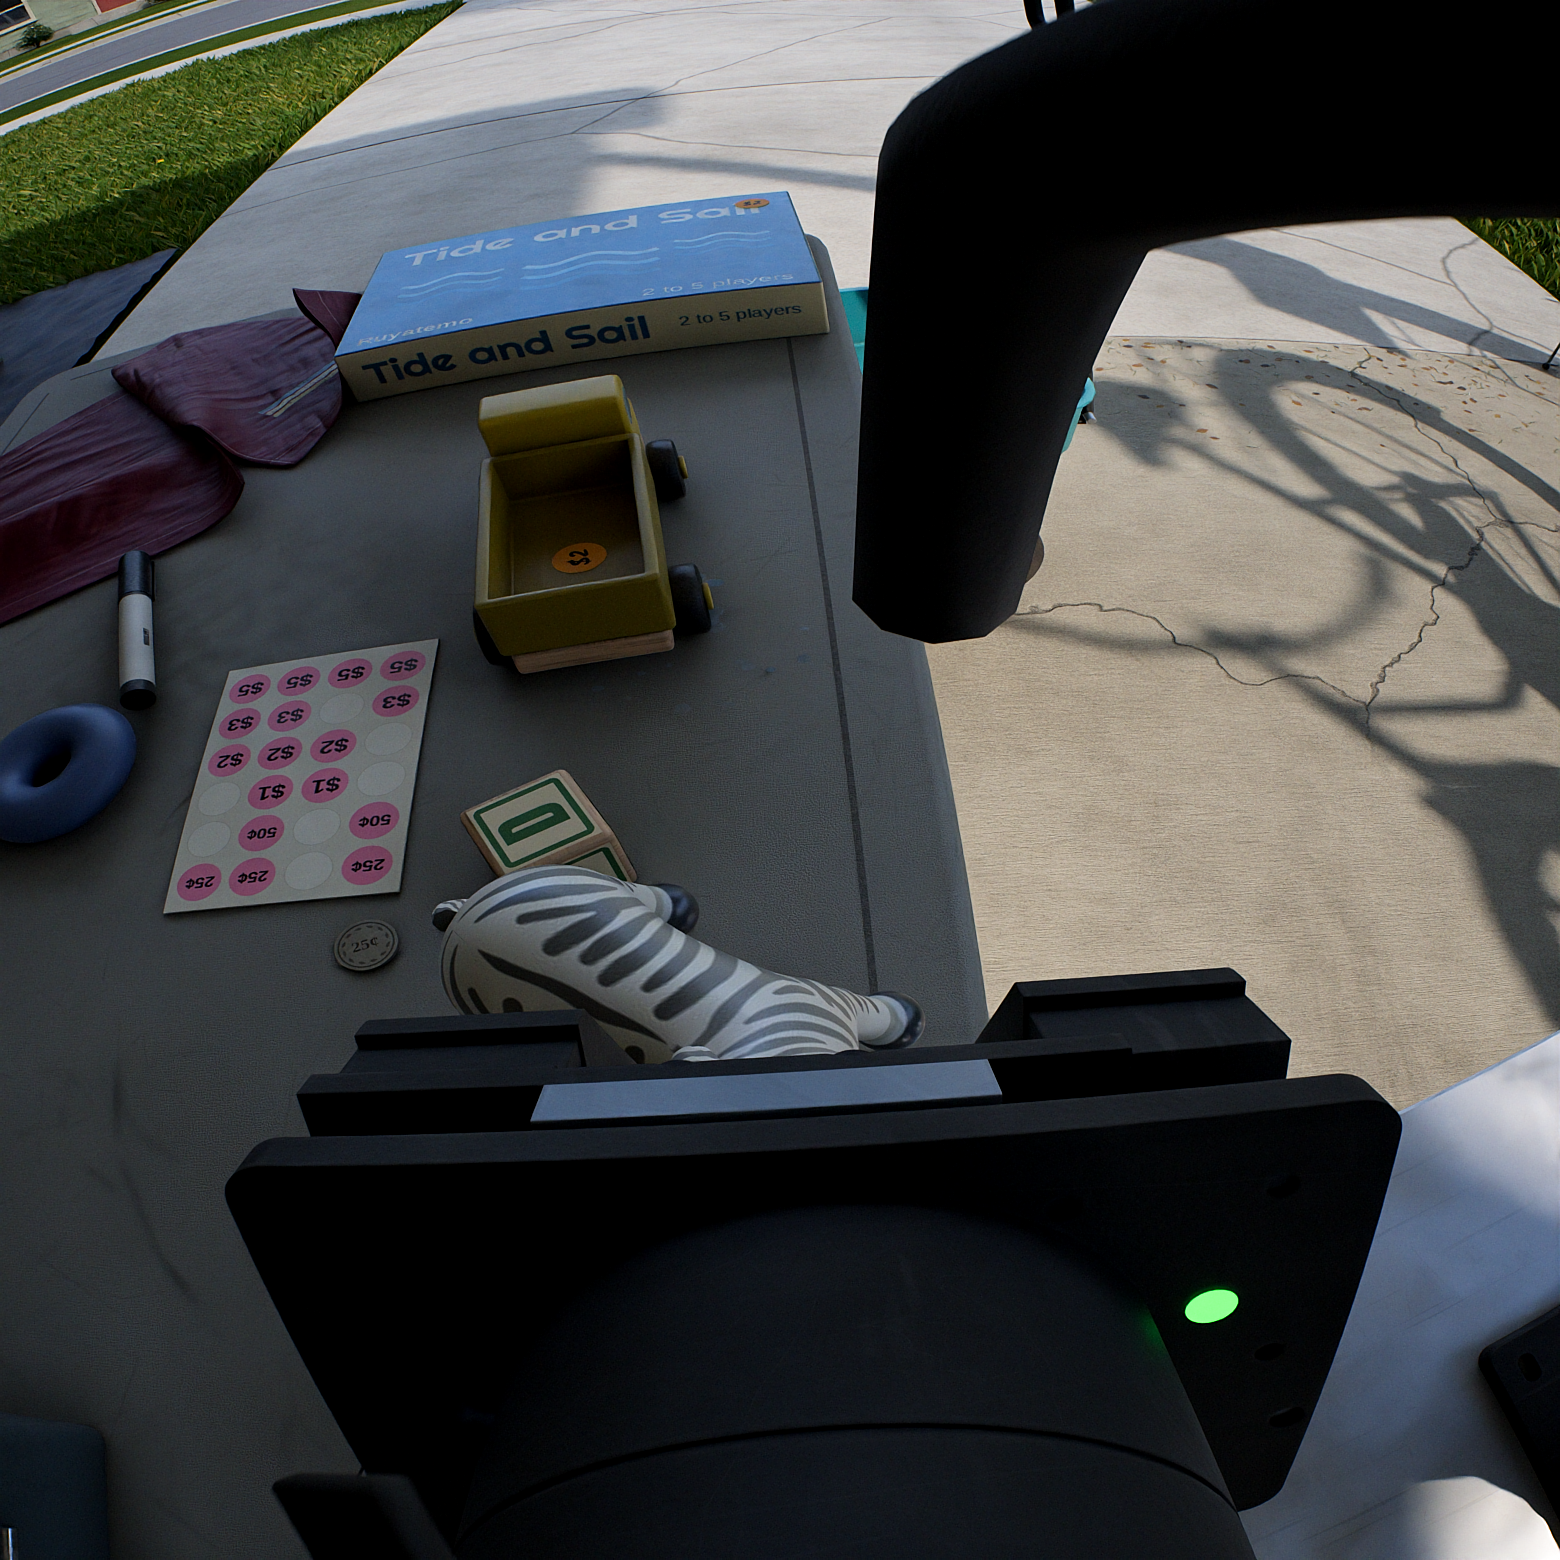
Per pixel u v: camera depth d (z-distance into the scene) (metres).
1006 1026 0.142
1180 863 1.207
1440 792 1.210
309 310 0.593
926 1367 0.075
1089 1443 0.070
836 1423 0.069
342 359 0.575
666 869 0.422
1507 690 1.268
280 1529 0.319
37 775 0.484
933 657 1.380
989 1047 0.113
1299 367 1.635
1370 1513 0.338
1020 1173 0.097
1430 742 1.243
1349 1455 0.351
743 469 0.529
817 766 0.436
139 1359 0.353
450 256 0.629
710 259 0.577
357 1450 0.115
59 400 0.701
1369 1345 0.371
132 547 0.568
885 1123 0.100
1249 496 1.475
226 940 0.432
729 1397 0.073
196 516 0.572
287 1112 0.393
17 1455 0.289
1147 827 1.233
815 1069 0.112
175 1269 0.369
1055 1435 0.070
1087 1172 0.097
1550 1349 0.347
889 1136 0.097
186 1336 0.356
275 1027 0.410
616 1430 0.074
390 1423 0.113
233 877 0.443
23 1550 0.273
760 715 0.451
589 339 0.582
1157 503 1.481
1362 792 1.222
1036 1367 0.077
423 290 0.604
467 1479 0.117
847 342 0.585
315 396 0.622
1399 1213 0.393
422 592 0.512
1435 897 1.149
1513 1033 1.064
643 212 0.630
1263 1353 0.109
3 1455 0.283
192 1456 0.334
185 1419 0.341
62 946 0.442
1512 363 1.625
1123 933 1.177
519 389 0.594
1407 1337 0.369
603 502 0.475
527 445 0.461
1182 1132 0.096
